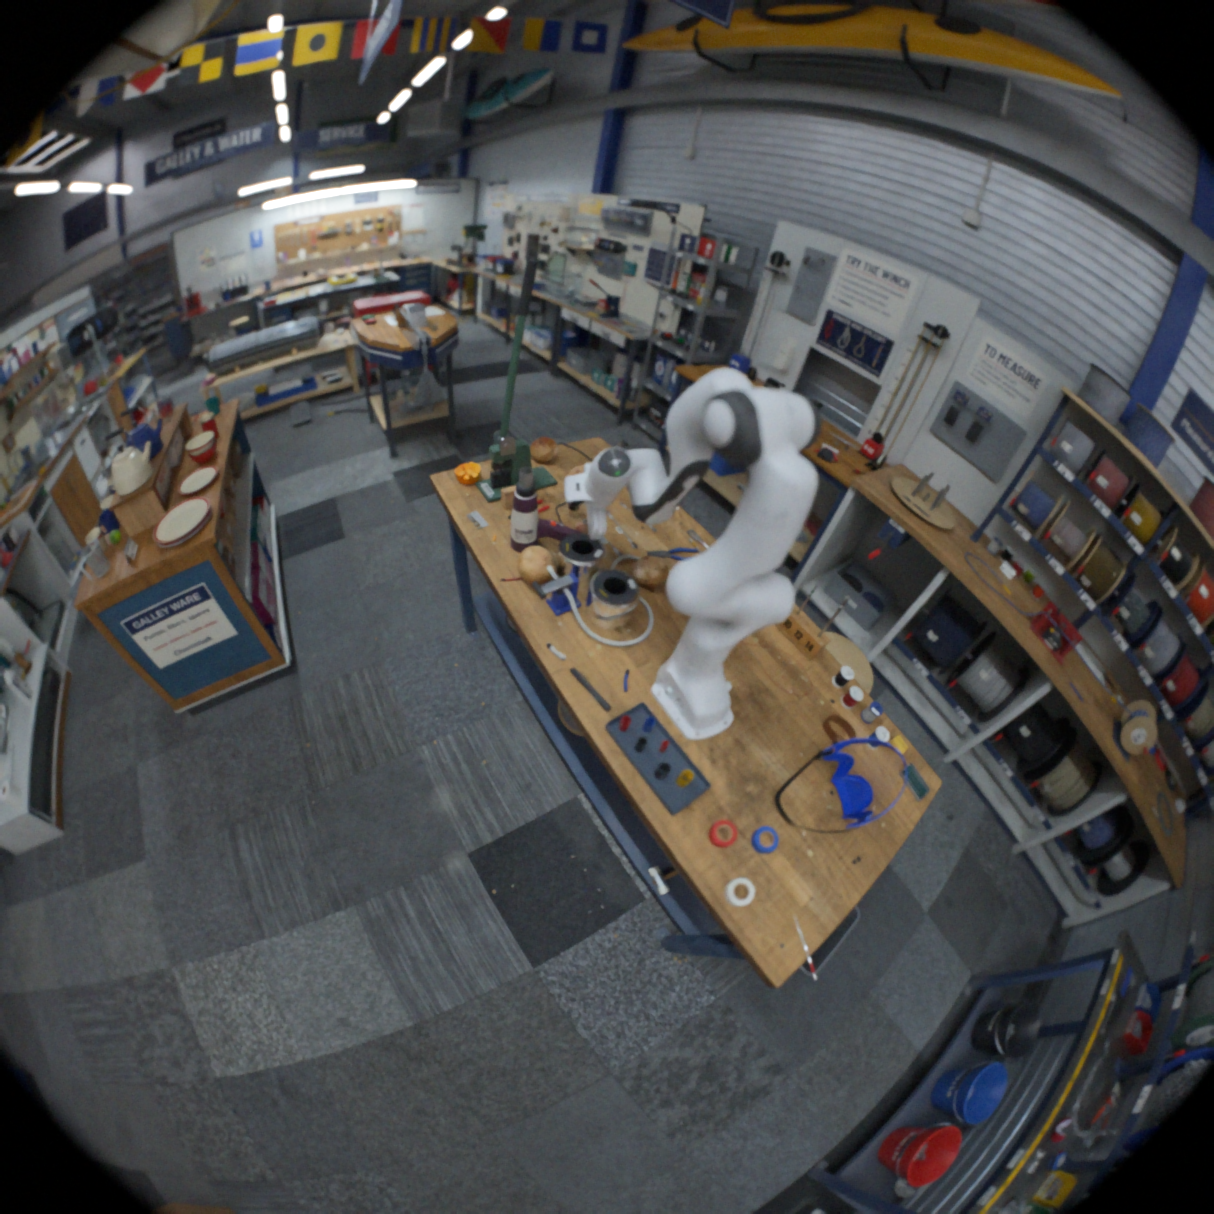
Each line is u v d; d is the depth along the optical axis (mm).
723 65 1496
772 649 1195
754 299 2841
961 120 843
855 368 2288
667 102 2172
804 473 590
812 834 859
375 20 931
